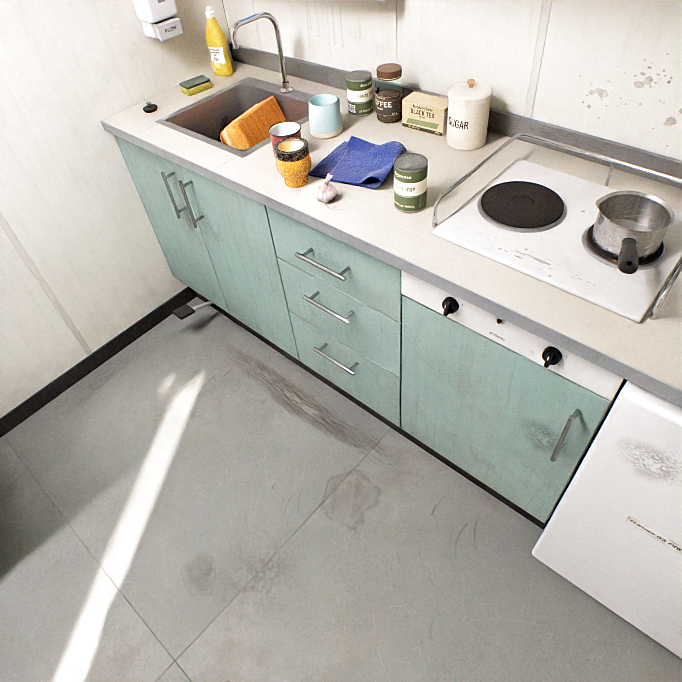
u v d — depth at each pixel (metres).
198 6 1.761
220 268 1.820
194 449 1.836
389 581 1.481
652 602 1.178
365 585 1.479
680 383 0.811
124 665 1.383
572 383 0.991
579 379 0.972
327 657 1.361
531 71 1.245
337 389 1.940
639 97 1.119
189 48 1.810
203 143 1.507
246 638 1.409
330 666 1.346
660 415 0.836
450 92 1.278
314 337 1.643
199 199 1.601
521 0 1.160
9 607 1.509
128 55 1.662
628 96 1.133
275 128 1.378
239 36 1.874
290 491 1.697
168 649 1.404
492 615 1.395
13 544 1.645
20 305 1.775
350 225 1.168
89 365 2.105
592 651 1.313
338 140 1.445
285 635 1.407
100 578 1.551
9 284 1.713
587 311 0.932
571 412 1.043
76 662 1.396
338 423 1.859
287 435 1.844
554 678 1.281
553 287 0.981
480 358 1.138
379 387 1.550
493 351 1.094
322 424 1.859
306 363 1.814
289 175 1.257
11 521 1.701
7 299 1.730
